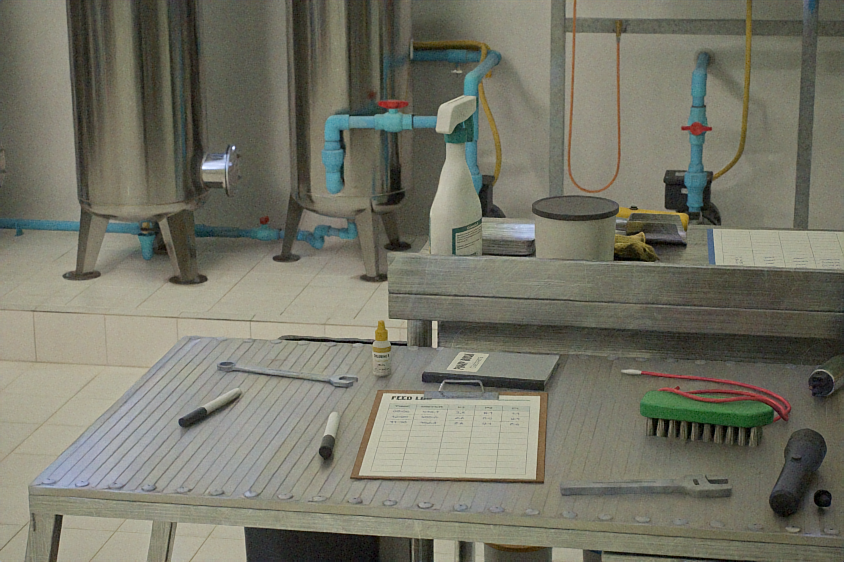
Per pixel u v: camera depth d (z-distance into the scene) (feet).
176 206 17.562
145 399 8.161
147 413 7.977
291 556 9.518
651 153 18.729
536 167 18.986
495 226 9.904
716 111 18.497
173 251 17.651
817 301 8.551
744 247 9.651
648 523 6.782
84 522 13.371
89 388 16.250
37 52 19.652
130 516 7.153
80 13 17.117
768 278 8.565
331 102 17.383
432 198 19.277
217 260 18.486
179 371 8.526
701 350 8.953
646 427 7.662
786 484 6.850
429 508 6.936
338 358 8.699
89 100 17.299
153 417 7.935
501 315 8.851
